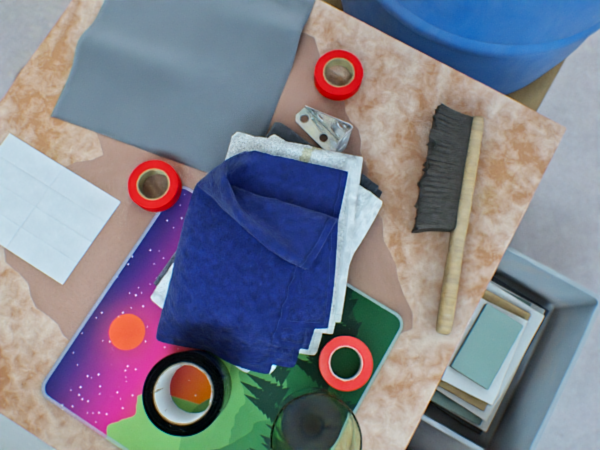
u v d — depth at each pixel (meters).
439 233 0.780
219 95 0.811
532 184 0.793
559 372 1.246
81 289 0.762
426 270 0.770
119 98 0.811
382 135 0.805
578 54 1.593
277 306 0.694
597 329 1.452
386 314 0.755
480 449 1.188
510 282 1.465
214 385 0.655
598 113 1.560
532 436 1.206
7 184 0.787
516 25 0.812
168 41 0.827
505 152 0.802
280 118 0.808
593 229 1.500
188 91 0.807
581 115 1.559
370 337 0.750
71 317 0.755
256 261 0.704
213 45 0.827
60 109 0.807
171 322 0.716
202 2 0.837
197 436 0.726
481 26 0.829
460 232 0.748
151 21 0.834
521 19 0.796
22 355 0.746
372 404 0.738
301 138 0.779
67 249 0.771
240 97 0.813
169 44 0.826
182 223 0.776
